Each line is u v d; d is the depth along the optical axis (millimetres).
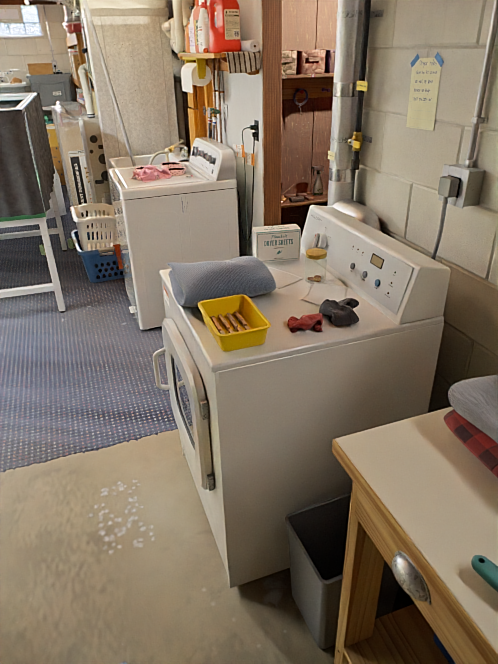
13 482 2178
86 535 1930
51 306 3679
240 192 3425
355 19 1703
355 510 1077
